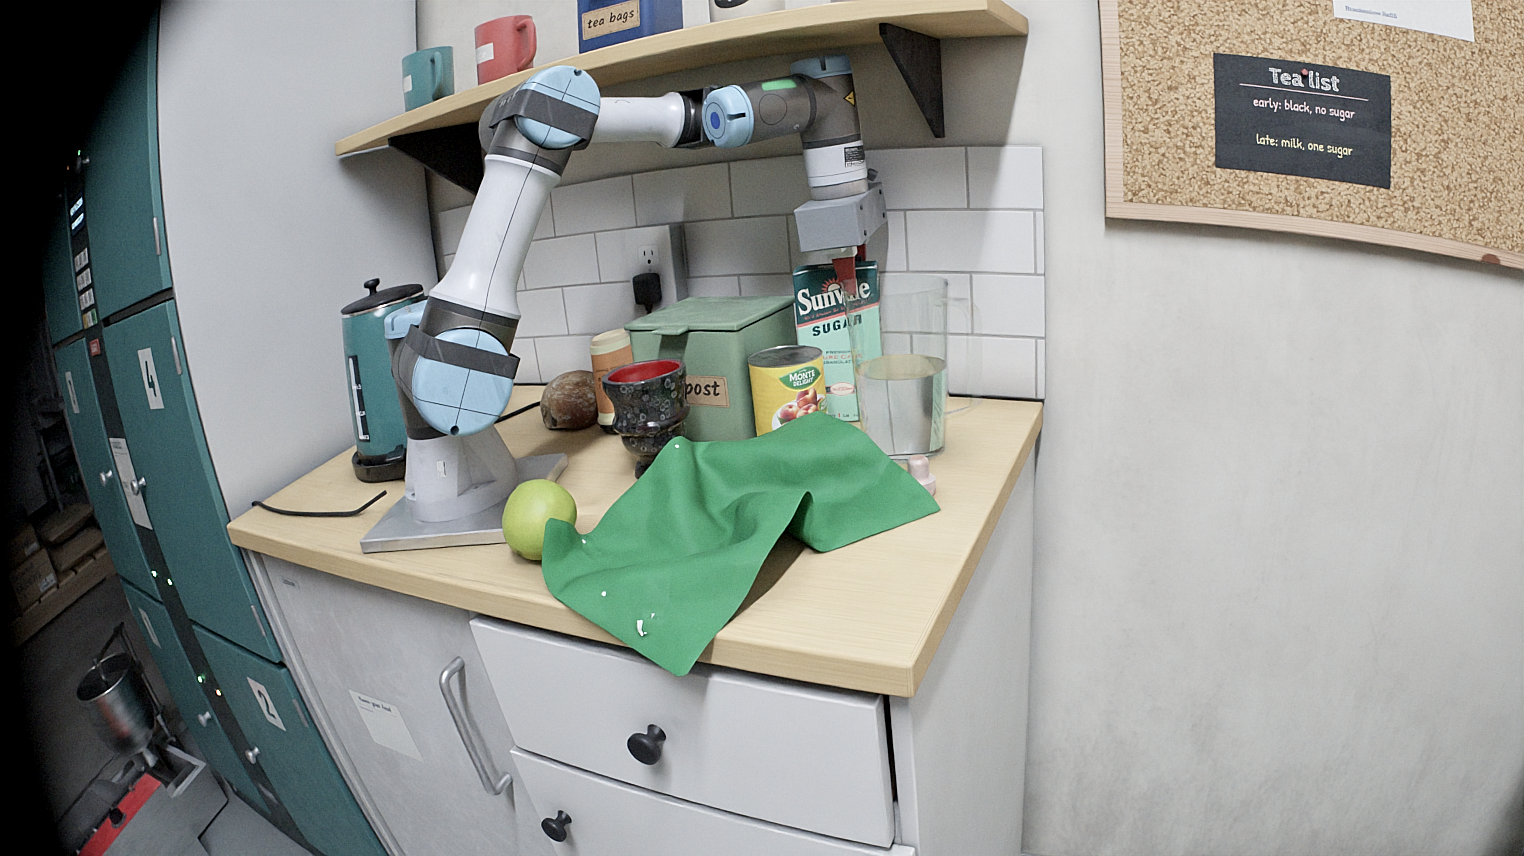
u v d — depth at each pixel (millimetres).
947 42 827
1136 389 952
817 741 597
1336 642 1013
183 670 1163
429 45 986
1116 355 941
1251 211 802
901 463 826
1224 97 753
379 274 1033
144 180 595
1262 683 1074
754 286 1022
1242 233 833
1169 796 1209
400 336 662
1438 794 1066
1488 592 911
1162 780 1199
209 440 772
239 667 985
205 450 769
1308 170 759
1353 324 835
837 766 604
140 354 736
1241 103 750
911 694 548
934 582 626
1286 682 1063
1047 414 999
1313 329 854
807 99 738
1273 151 763
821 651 555
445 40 976
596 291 1091
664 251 994
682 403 806
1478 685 970
